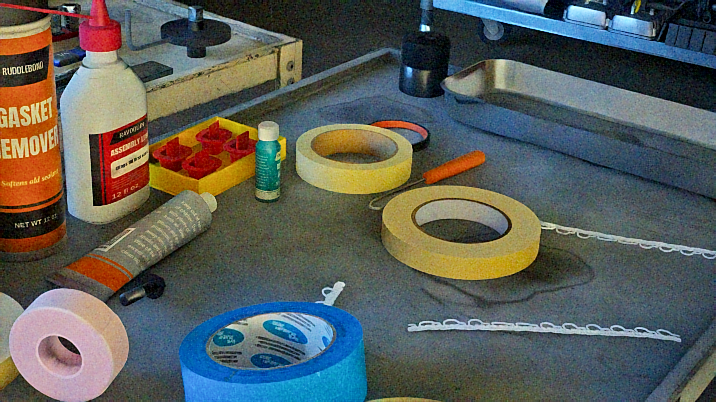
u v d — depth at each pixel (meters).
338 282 0.821
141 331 0.758
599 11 3.367
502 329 0.784
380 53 1.291
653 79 3.893
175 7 1.428
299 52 1.325
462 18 4.455
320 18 4.354
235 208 0.935
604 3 3.418
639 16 3.319
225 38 1.260
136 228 0.843
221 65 1.228
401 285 0.832
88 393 0.674
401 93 1.208
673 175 0.988
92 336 0.654
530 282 0.846
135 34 1.346
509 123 1.070
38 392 0.690
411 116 1.147
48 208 0.828
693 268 0.880
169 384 0.704
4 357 0.689
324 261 0.860
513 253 0.846
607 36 3.374
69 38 1.318
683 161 0.975
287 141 1.071
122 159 0.882
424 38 1.205
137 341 0.747
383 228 0.886
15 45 0.761
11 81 0.771
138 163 0.902
